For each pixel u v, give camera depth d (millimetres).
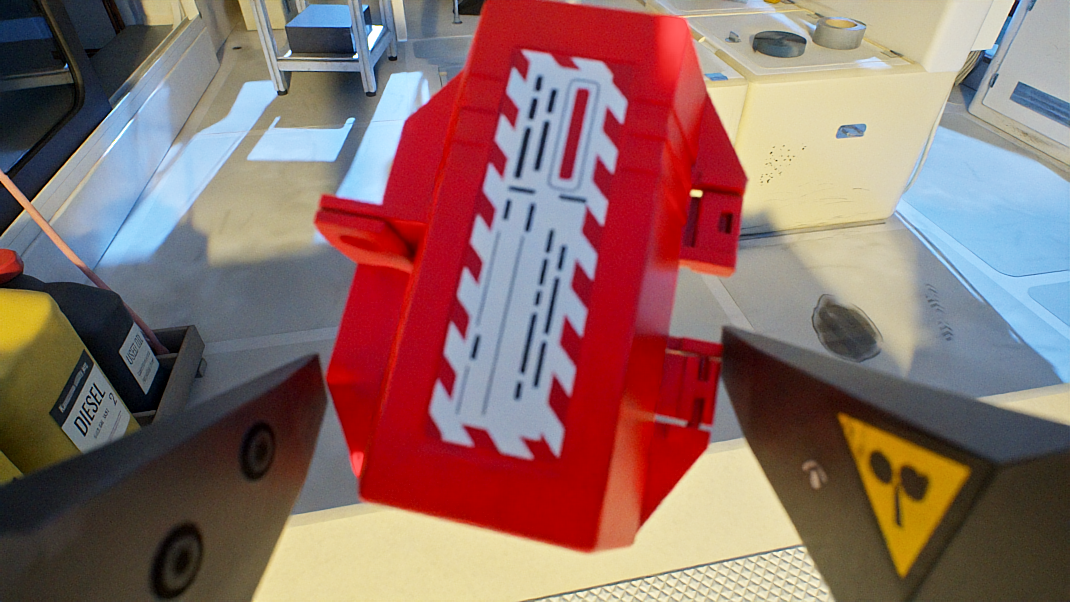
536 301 89
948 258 1571
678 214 107
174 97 2129
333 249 1590
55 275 1359
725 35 1590
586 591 265
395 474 85
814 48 1509
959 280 1498
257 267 1527
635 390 91
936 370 1260
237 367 1258
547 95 97
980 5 1337
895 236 1649
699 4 1833
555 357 87
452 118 116
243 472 82
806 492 84
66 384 822
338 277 1496
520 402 86
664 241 98
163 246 1597
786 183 1547
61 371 816
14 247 1251
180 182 1864
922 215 1737
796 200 1590
